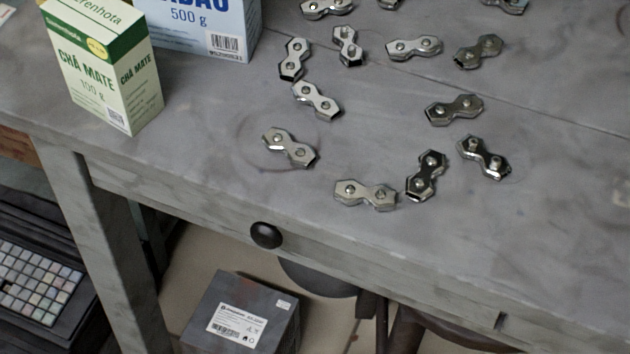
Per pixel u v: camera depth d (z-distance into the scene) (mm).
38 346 1283
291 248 825
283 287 1546
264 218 704
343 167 715
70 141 745
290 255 841
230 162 718
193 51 795
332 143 731
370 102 761
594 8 835
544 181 705
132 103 710
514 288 643
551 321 638
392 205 675
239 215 818
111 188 895
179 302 1528
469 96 746
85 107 752
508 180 706
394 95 766
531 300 637
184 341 1295
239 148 728
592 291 642
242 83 775
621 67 786
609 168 714
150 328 1211
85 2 673
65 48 693
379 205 675
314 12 814
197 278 1558
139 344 1218
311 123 745
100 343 1369
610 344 628
